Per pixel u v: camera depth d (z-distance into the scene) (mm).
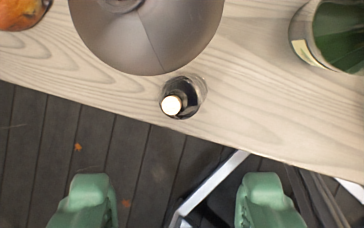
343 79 347
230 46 359
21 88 1405
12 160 1480
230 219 1366
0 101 1433
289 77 355
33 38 393
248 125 372
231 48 359
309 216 466
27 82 406
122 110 393
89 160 1420
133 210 1431
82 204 138
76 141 1412
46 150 1444
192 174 1355
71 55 390
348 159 361
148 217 1426
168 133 1338
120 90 388
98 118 1376
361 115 351
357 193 1123
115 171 1409
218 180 1194
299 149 368
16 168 1485
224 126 377
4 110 1438
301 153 368
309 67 350
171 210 1402
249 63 359
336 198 1280
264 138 372
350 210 1280
